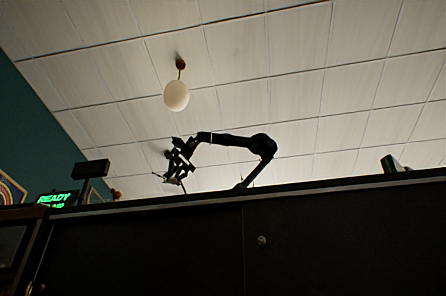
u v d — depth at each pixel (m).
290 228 0.680
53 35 2.666
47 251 0.798
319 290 0.597
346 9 2.462
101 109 3.319
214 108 3.288
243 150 3.815
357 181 0.706
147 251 0.740
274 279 0.625
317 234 0.660
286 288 0.611
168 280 0.689
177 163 1.144
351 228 0.653
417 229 0.624
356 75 2.944
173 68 2.908
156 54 2.796
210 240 0.723
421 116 3.341
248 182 1.110
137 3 2.446
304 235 0.665
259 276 0.635
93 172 1.268
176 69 2.917
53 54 2.811
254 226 0.700
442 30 2.587
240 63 2.858
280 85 3.045
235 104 3.242
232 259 0.686
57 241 0.809
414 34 2.617
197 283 0.672
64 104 3.266
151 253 0.735
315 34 2.628
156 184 4.416
